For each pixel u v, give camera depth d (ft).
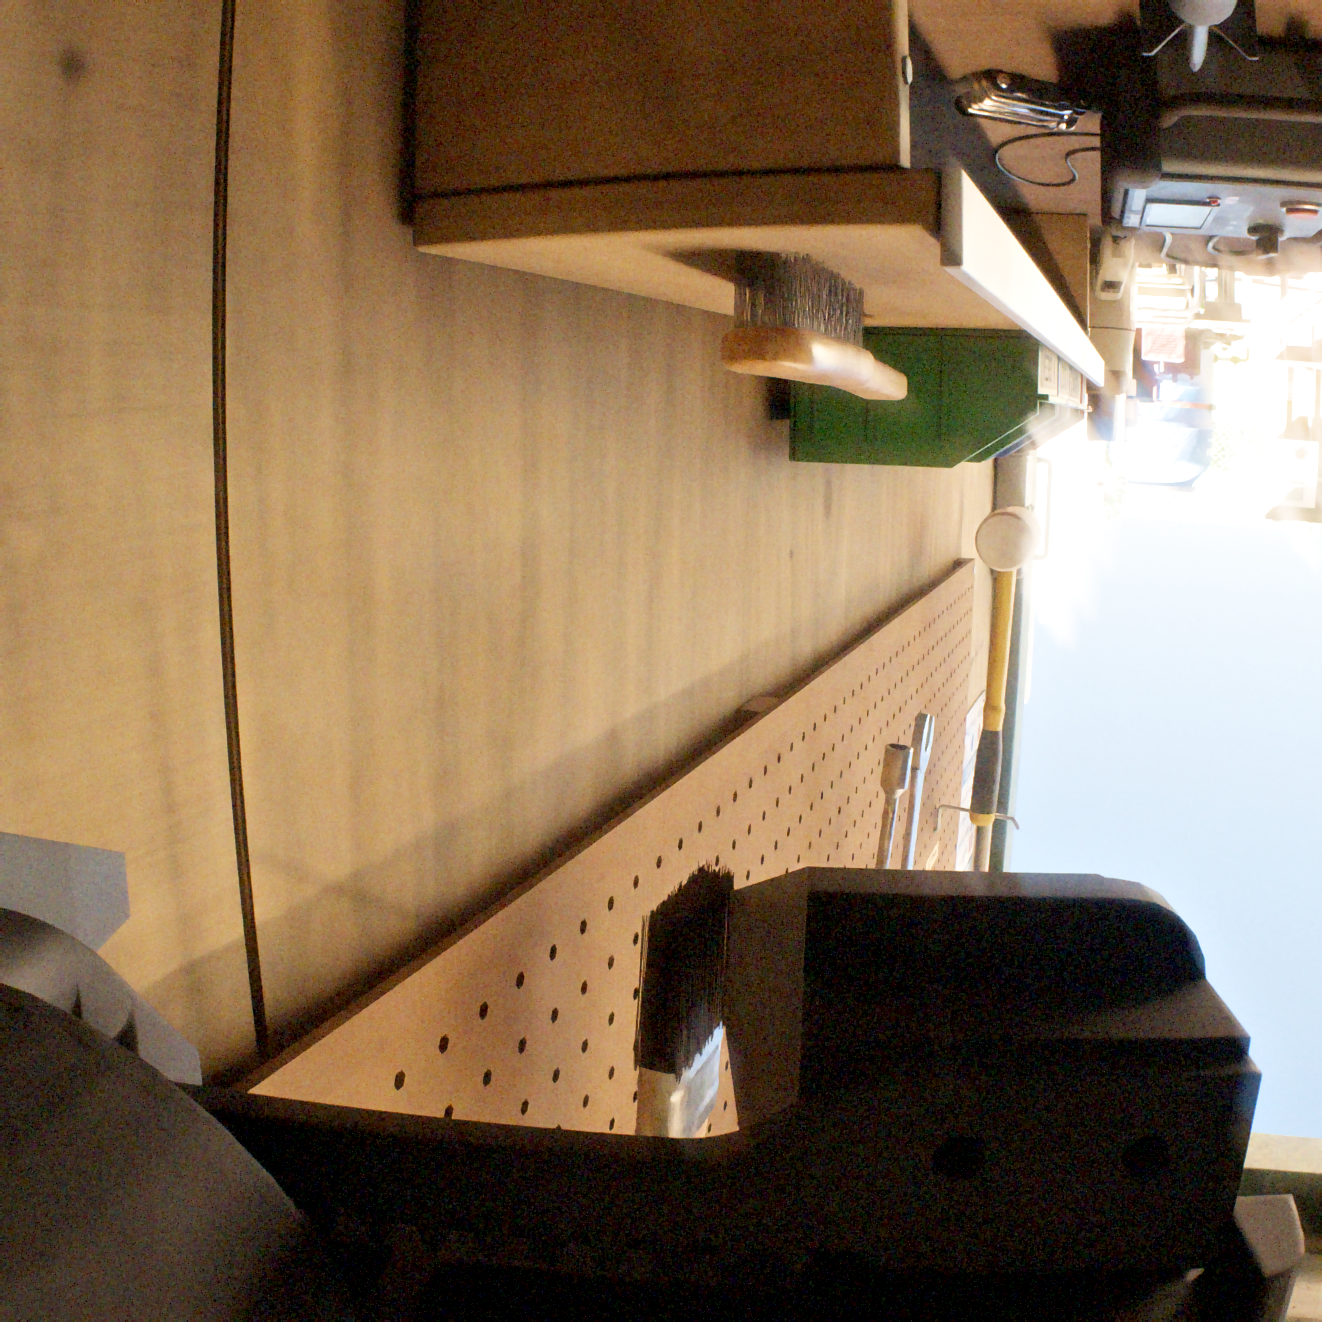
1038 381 2.080
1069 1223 0.241
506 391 1.387
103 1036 0.227
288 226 1.004
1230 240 4.072
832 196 1.003
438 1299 0.266
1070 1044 0.245
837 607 2.907
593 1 1.042
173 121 0.857
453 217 1.131
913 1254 0.246
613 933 1.633
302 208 1.018
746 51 1.003
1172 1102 0.235
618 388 1.667
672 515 1.889
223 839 1.004
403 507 1.218
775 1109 0.347
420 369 1.221
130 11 0.792
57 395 0.795
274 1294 0.207
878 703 3.110
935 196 0.975
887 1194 0.244
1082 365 2.694
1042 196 3.581
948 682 4.202
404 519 1.222
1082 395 3.305
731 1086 2.213
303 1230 0.226
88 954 0.265
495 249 1.160
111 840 0.882
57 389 0.794
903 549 3.612
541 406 1.468
